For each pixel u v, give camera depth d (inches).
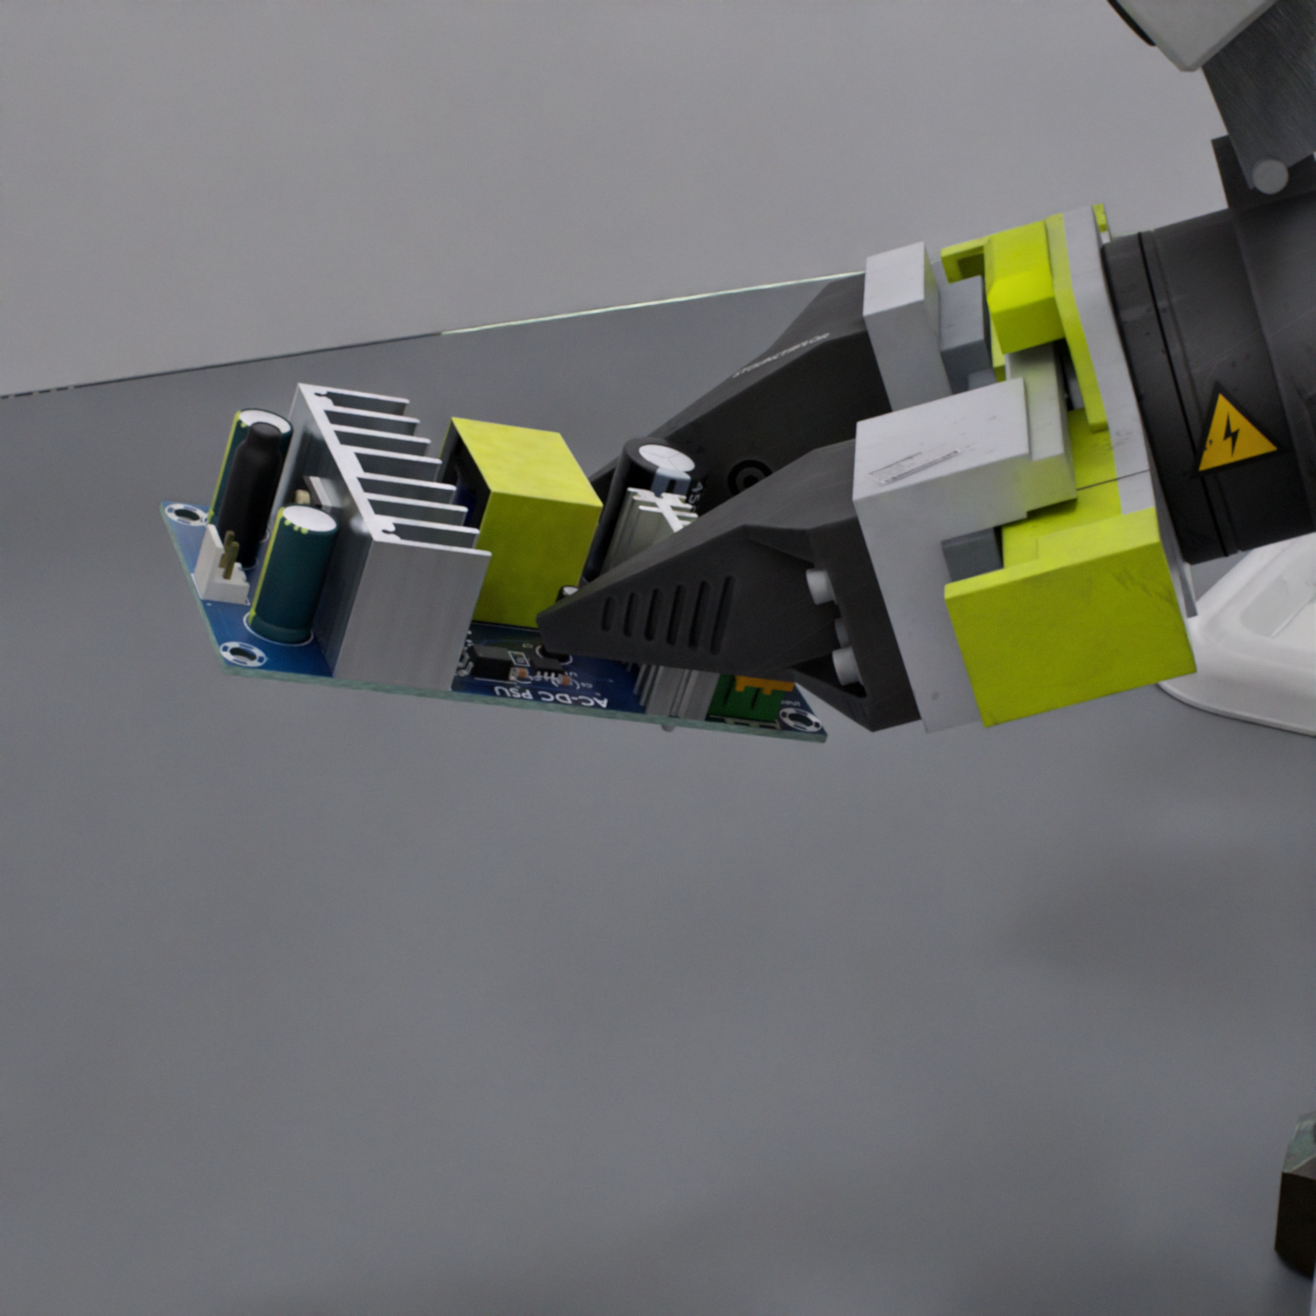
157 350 49.30
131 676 38.97
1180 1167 29.43
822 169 54.36
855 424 25.47
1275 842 35.59
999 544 21.83
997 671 20.92
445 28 50.12
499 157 51.25
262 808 35.76
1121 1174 29.30
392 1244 27.99
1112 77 56.83
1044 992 32.36
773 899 34.06
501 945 32.99
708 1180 29.04
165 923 33.25
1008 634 20.83
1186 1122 30.15
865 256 55.33
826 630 22.95
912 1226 28.44
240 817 35.54
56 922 33.21
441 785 36.40
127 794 36.00
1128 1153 29.63
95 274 48.44
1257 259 22.81
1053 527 21.47
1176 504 23.22
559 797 36.19
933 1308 27.30
